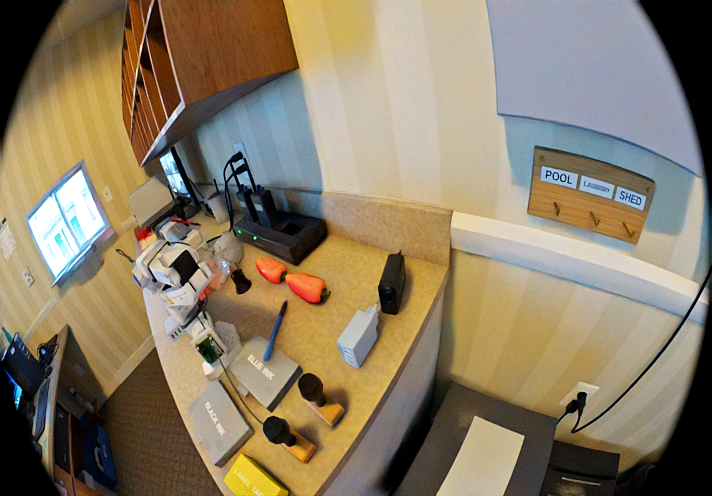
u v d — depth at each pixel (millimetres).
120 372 1348
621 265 194
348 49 324
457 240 383
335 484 261
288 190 608
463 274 427
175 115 297
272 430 202
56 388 483
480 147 292
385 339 341
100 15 586
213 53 264
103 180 1132
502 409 490
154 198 1270
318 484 204
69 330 937
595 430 331
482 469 394
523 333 394
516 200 294
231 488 183
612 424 279
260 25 306
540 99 164
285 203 644
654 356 165
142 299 1555
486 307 428
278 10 320
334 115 417
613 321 236
